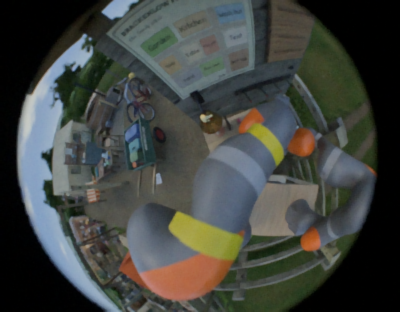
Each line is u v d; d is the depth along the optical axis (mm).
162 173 2134
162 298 1693
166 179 2086
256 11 81
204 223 114
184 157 1970
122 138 2860
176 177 2002
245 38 188
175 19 115
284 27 95
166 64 250
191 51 227
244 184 140
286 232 543
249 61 290
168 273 72
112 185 2069
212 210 123
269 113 209
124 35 107
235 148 172
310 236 216
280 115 171
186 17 115
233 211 121
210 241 97
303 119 1131
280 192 628
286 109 178
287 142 171
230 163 157
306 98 469
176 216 148
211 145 852
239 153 164
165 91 368
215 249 90
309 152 279
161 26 125
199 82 370
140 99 2704
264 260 693
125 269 1170
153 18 95
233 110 689
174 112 2148
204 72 324
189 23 134
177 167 2009
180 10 91
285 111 175
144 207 175
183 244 102
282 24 87
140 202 2361
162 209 186
